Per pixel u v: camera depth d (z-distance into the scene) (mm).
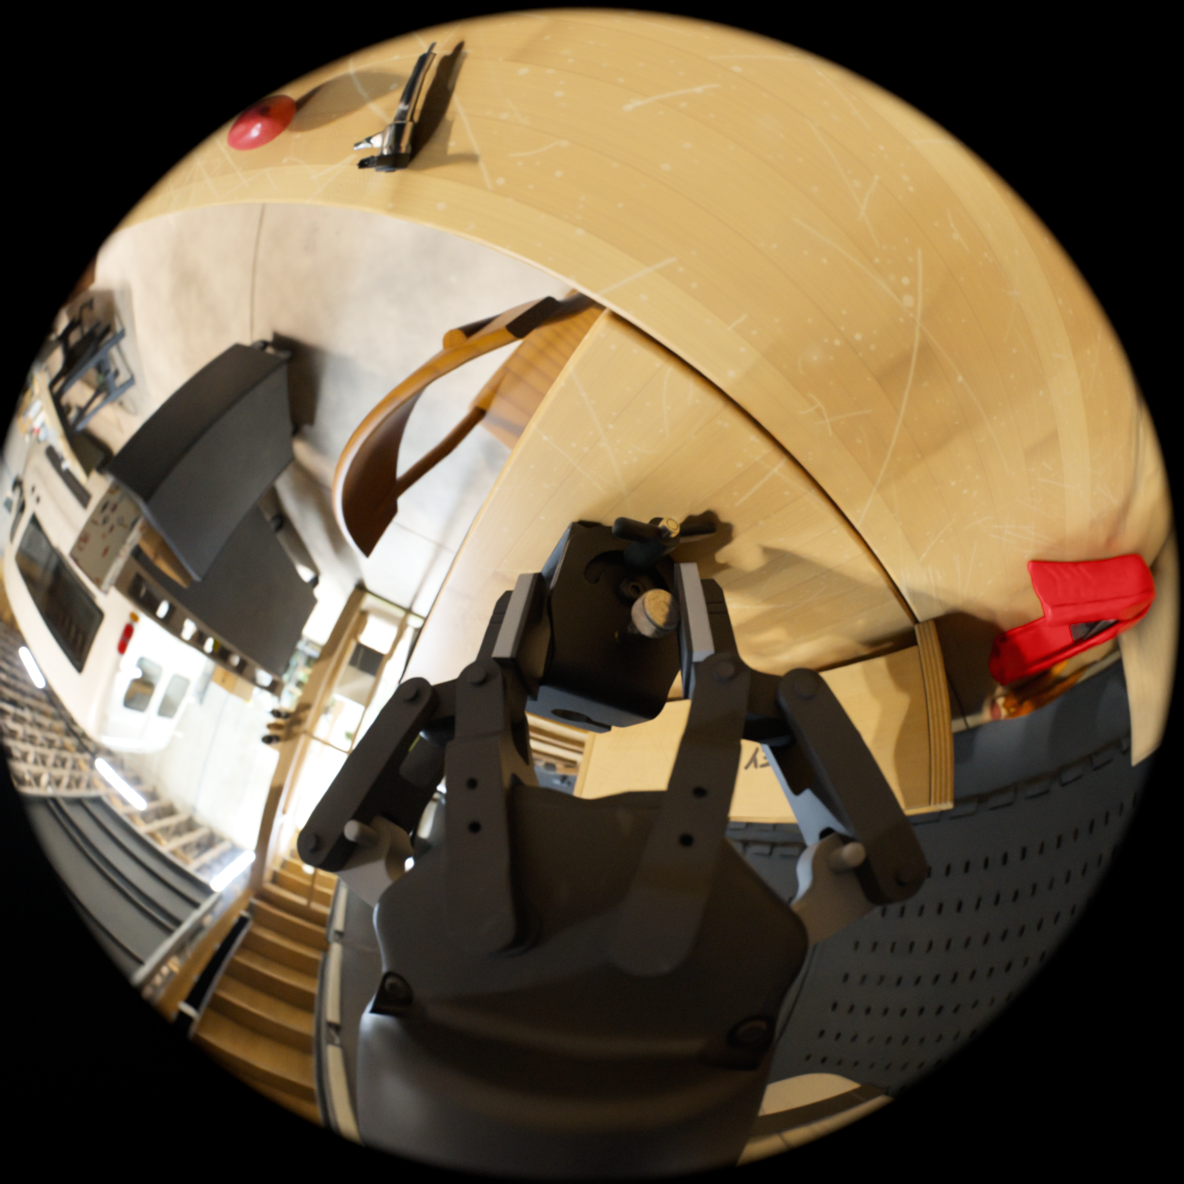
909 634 151
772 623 175
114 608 1347
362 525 450
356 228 551
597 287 69
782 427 90
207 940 484
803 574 139
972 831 182
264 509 1986
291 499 1819
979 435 60
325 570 2580
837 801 52
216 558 988
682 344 78
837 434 85
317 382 1080
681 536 122
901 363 59
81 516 1074
